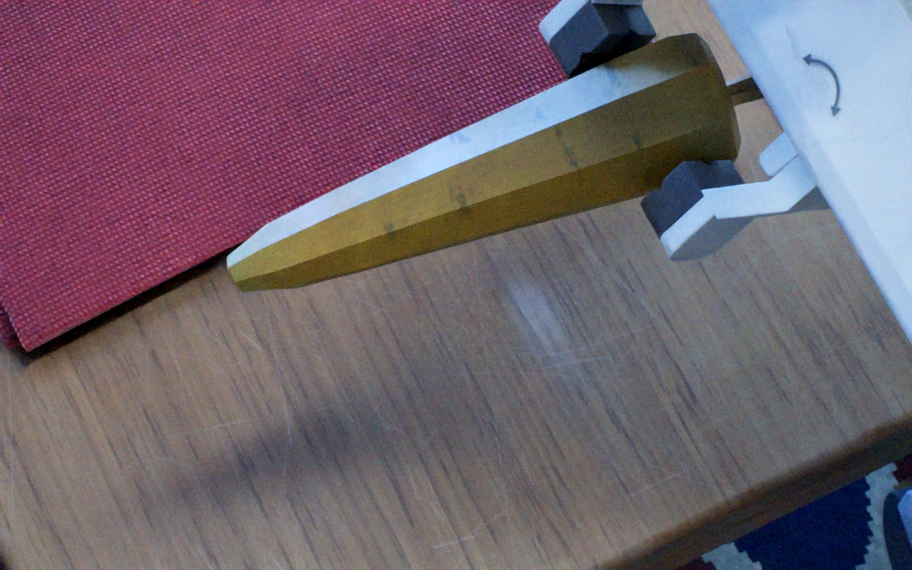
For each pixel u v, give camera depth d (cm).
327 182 75.4
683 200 58.8
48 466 72.9
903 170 53.9
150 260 74.1
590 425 74.4
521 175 59.6
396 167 60.4
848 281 76.6
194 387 74.0
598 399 74.7
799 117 55.5
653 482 73.9
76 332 74.4
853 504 154.8
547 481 73.7
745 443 74.5
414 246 60.4
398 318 75.2
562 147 59.6
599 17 60.1
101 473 72.9
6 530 72.1
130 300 74.9
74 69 76.1
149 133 75.5
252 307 75.0
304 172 75.5
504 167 59.7
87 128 75.4
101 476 72.9
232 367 74.3
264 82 76.4
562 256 76.3
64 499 72.6
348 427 73.9
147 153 75.3
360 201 60.1
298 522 72.8
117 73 76.1
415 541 72.8
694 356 75.4
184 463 73.2
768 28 55.9
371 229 60.0
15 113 75.4
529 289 75.8
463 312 75.4
